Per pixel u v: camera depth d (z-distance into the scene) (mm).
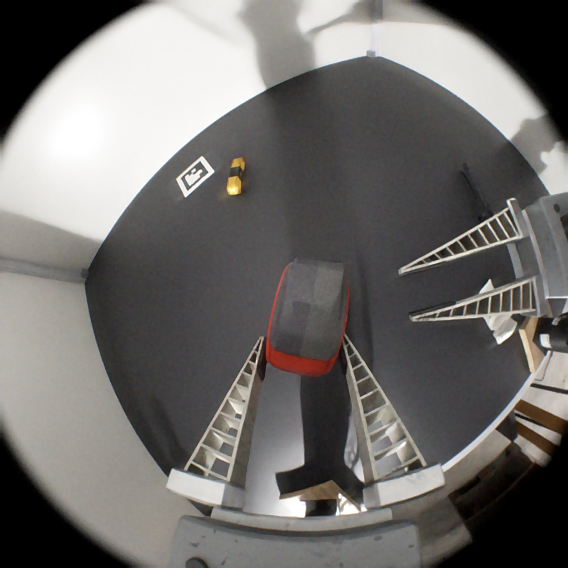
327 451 264
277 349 102
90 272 494
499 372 197
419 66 256
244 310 326
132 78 168
